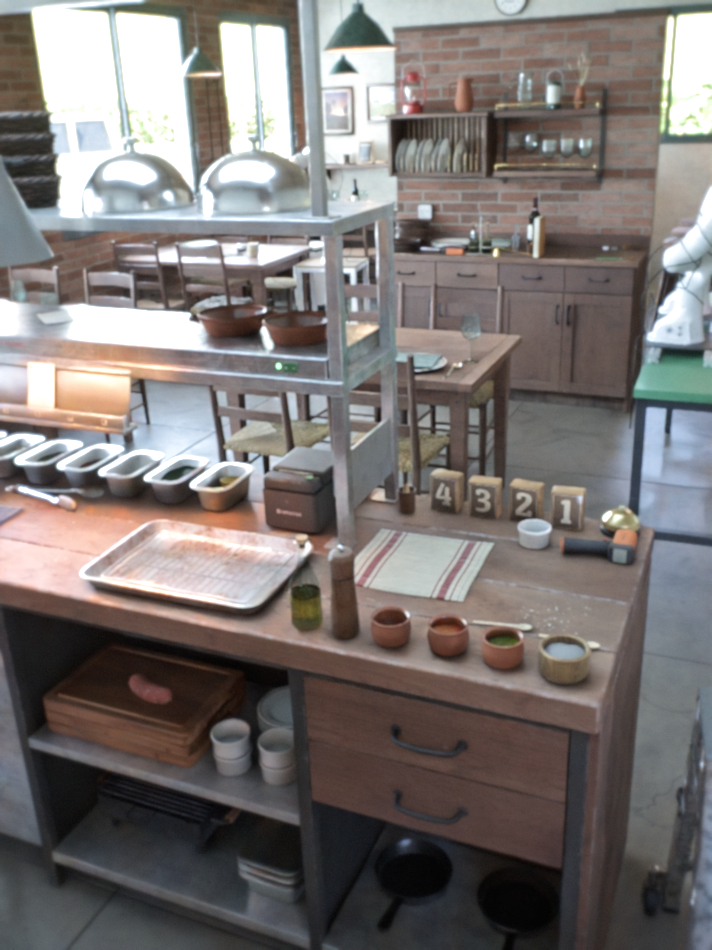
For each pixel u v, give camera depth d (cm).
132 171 201.0
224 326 206.4
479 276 556.1
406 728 170.5
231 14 796.4
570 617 174.0
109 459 242.1
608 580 186.4
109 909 227.4
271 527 215.3
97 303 553.6
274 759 195.8
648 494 443.4
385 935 203.0
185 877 220.2
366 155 913.9
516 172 546.6
